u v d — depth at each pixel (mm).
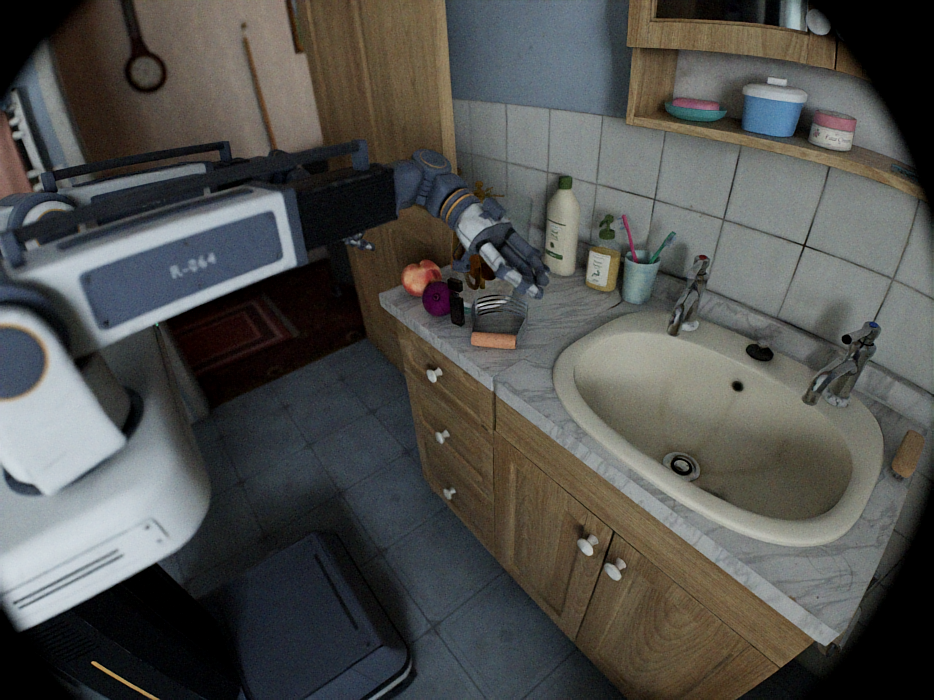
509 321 932
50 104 1167
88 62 1948
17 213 478
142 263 368
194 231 396
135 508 339
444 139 1105
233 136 2576
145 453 372
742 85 657
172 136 2377
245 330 2587
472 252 620
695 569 603
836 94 546
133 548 349
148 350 510
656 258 913
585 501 769
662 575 672
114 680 607
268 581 1112
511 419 861
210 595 1086
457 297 894
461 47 1138
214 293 433
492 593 1296
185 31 2158
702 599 614
